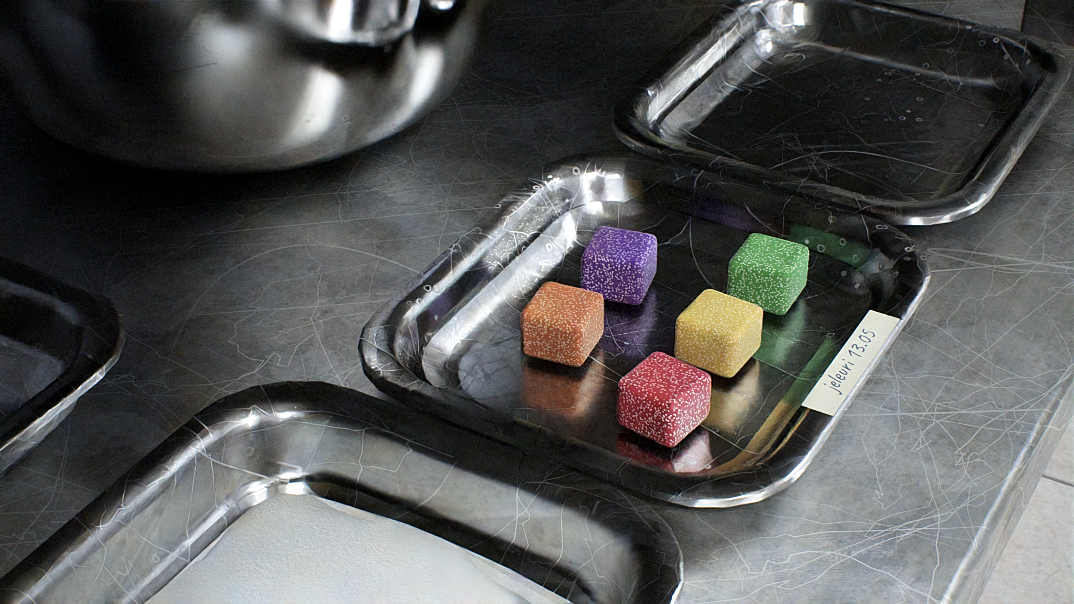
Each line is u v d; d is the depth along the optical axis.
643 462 0.536
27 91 0.641
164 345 0.593
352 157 0.700
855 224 0.615
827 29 0.775
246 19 0.587
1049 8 0.814
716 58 0.748
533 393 0.566
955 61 0.749
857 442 0.545
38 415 0.499
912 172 0.681
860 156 0.693
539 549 0.479
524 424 0.523
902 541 0.506
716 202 0.639
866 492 0.525
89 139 0.644
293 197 0.674
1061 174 0.681
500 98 0.741
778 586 0.492
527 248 0.627
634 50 0.777
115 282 0.626
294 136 0.636
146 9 0.581
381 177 0.686
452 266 0.597
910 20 0.759
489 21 0.690
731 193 0.637
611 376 0.573
